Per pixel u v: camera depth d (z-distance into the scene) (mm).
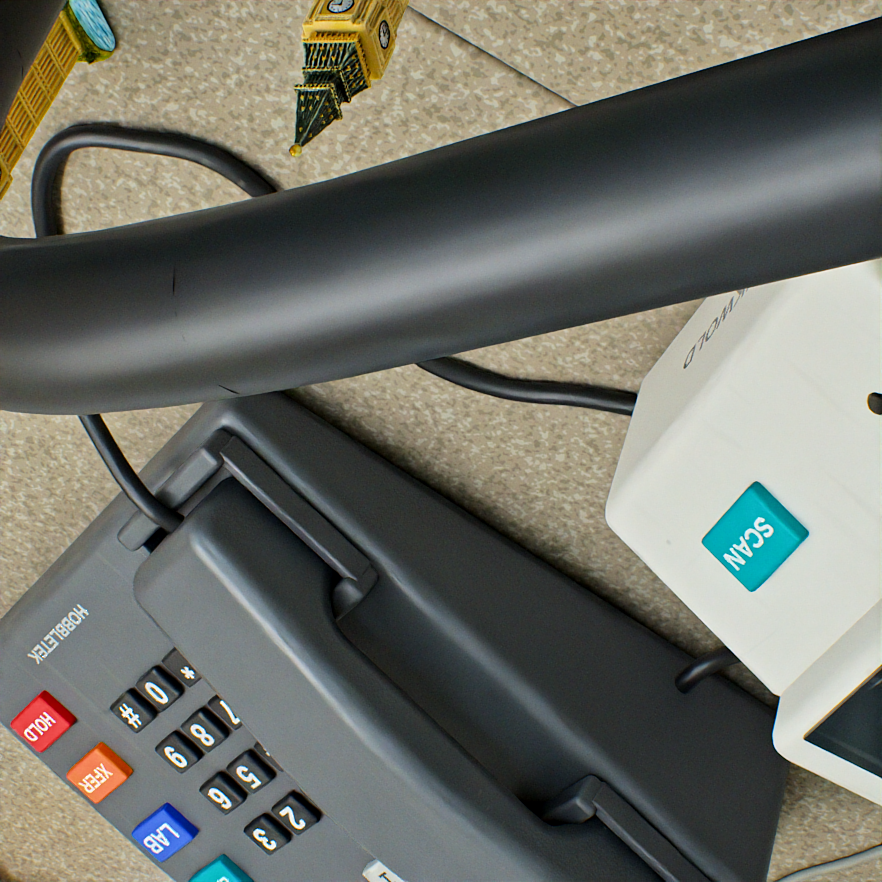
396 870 669
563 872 649
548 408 646
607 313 180
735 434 542
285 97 587
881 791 564
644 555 583
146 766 772
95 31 582
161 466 679
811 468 532
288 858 764
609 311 179
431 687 676
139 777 778
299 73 580
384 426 671
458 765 646
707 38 536
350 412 671
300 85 469
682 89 171
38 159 622
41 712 775
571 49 550
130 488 659
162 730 755
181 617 658
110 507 717
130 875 915
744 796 684
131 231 206
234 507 647
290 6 565
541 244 176
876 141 159
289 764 664
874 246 166
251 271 192
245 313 193
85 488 735
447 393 653
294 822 743
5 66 281
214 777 751
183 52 586
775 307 517
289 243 190
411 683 679
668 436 559
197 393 204
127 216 636
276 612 639
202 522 641
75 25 580
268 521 651
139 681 739
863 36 163
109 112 609
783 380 524
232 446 648
